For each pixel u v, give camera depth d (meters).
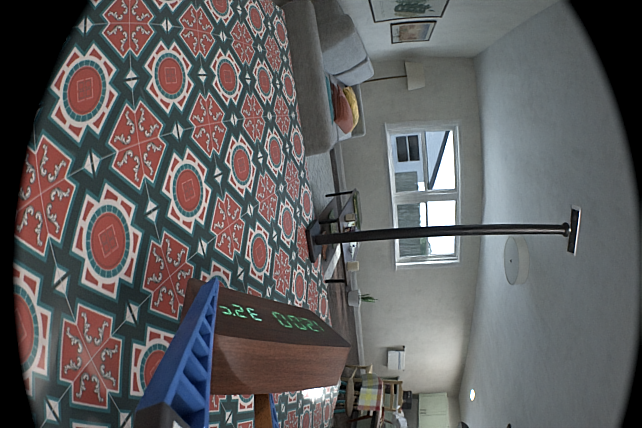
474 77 2.544
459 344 4.236
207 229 0.240
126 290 0.140
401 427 1.976
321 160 2.984
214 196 0.249
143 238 0.158
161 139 0.170
